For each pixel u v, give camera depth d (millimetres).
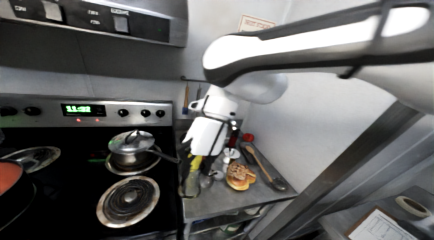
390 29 97
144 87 764
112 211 443
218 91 315
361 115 444
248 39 175
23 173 422
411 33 90
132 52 657
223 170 687
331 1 531
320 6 568
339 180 506
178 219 933
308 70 140
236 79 204
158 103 763
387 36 96
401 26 94
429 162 652
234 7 655
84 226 409
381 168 556
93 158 641
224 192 576
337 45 113
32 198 453
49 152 653
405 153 520
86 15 250
